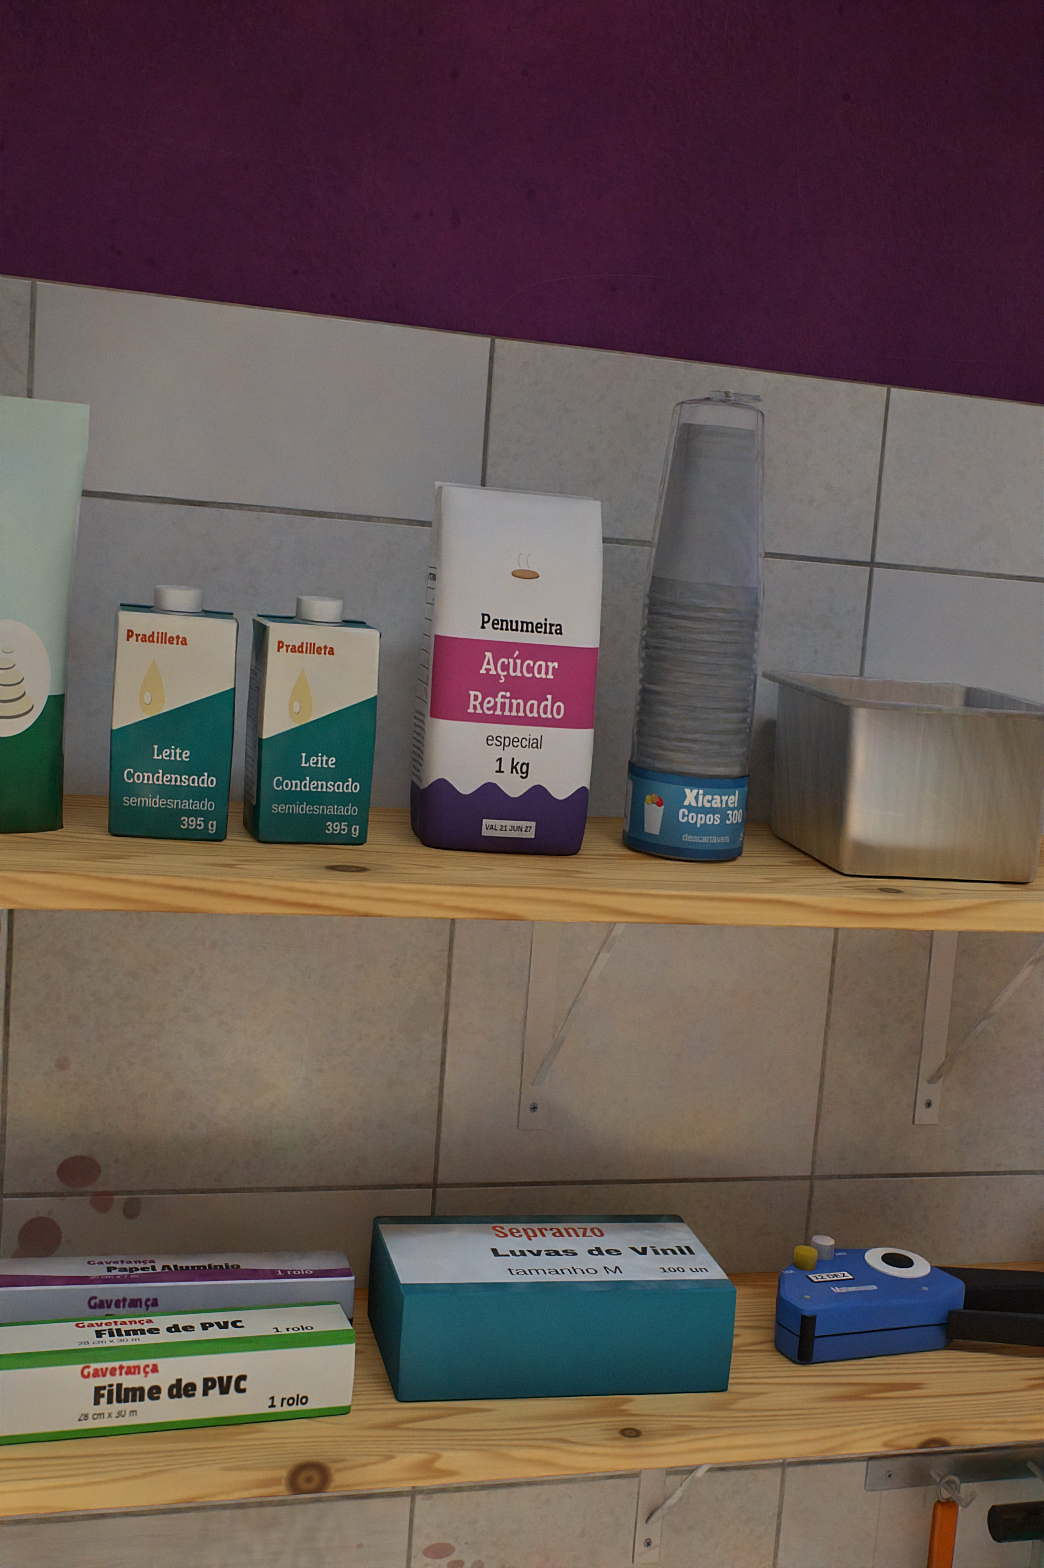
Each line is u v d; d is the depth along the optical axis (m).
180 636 1.062
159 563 1.181
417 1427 1.115
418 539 1.228
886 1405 1.201
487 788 1.121
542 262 1.228
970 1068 1.418
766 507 1.298
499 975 1.291
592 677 1.133
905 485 1.328
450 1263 1.183
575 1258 1.209
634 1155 1.343
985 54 1.300
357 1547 1.324
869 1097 1.395
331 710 1.094
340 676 1.093
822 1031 1.374
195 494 1.180
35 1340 1.066
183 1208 1.248
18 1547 1.249
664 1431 1.139
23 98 1.118
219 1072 1.242
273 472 1.193
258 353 1.179
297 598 1.097
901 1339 1.272
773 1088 1.369
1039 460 1.357
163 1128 1.236
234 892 1.001
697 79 1.241
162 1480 1.039
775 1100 1.371
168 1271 1.177
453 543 1.105
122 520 1.170
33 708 1.046
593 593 1.126
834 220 1.285
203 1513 1.285
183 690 1.066
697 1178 1.363
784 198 1.272
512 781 1.124
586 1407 1.159
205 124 1.152
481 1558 1.356
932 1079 1.398
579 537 1.123
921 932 1.387
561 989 1.307
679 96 1.239
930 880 1.185
